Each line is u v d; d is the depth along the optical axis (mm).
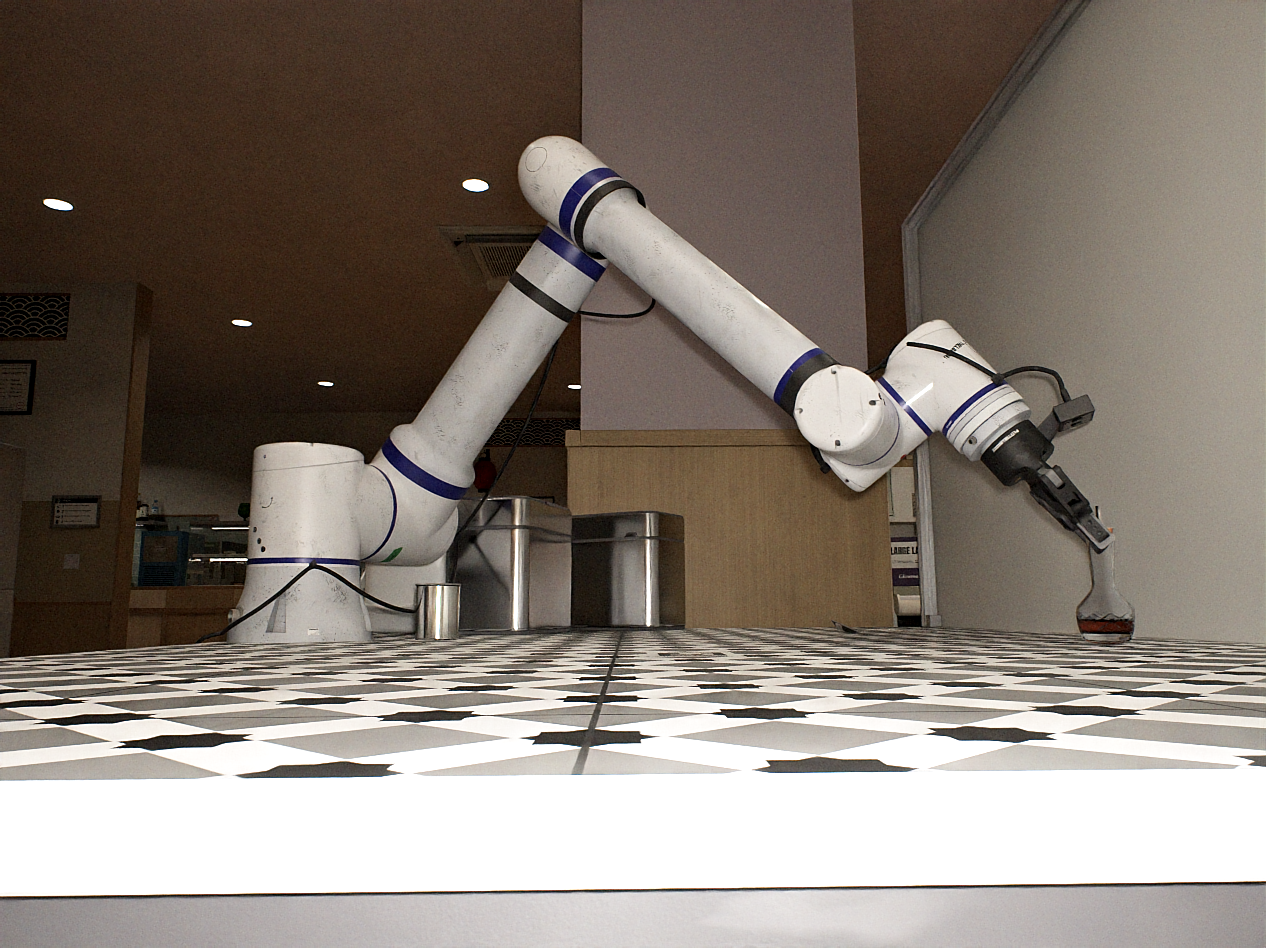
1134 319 1280
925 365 1157
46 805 232
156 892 230
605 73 2482
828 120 2467
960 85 3571
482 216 4728
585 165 1265
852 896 242
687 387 2355
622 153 2448
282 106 3688
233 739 306
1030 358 1612
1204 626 1126
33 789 233
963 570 1939
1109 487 1348
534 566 1640
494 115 3765
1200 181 1131
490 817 234
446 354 7264
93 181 4318
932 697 434
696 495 2283
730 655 840
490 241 4917
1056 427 1115
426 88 3568
